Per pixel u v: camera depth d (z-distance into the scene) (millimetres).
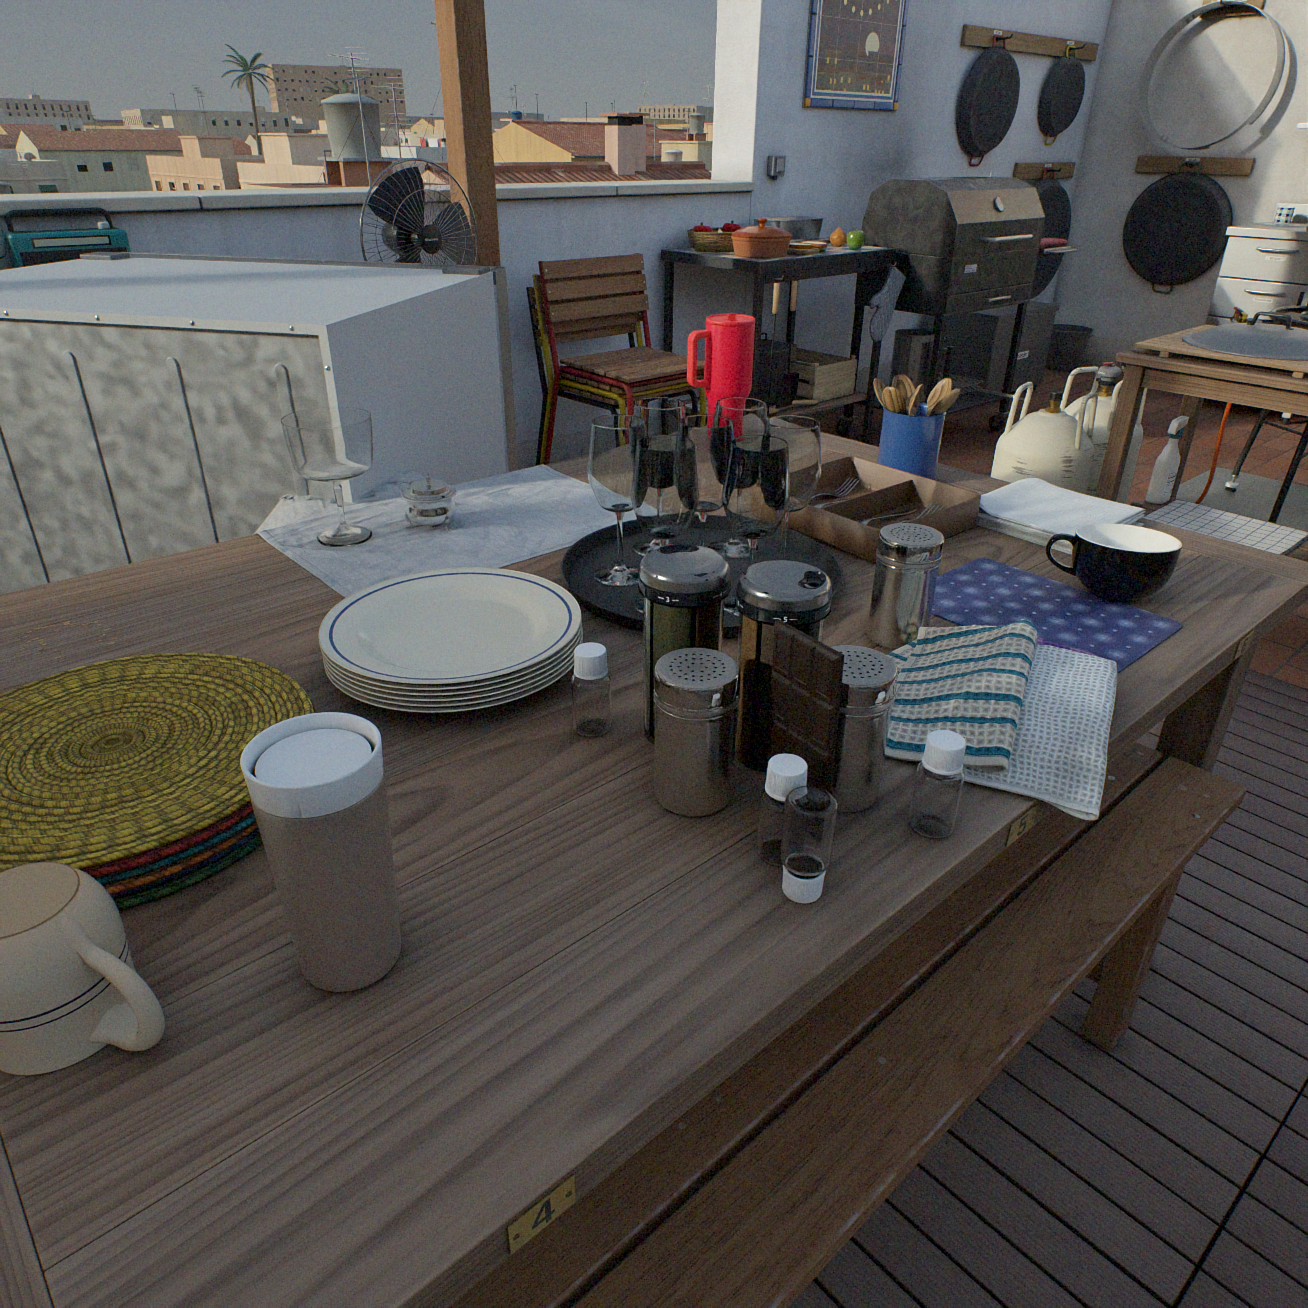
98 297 1541
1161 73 5288
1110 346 5939
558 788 824
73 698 853
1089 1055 1472
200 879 713
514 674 906
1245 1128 1365
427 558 1269
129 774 750
